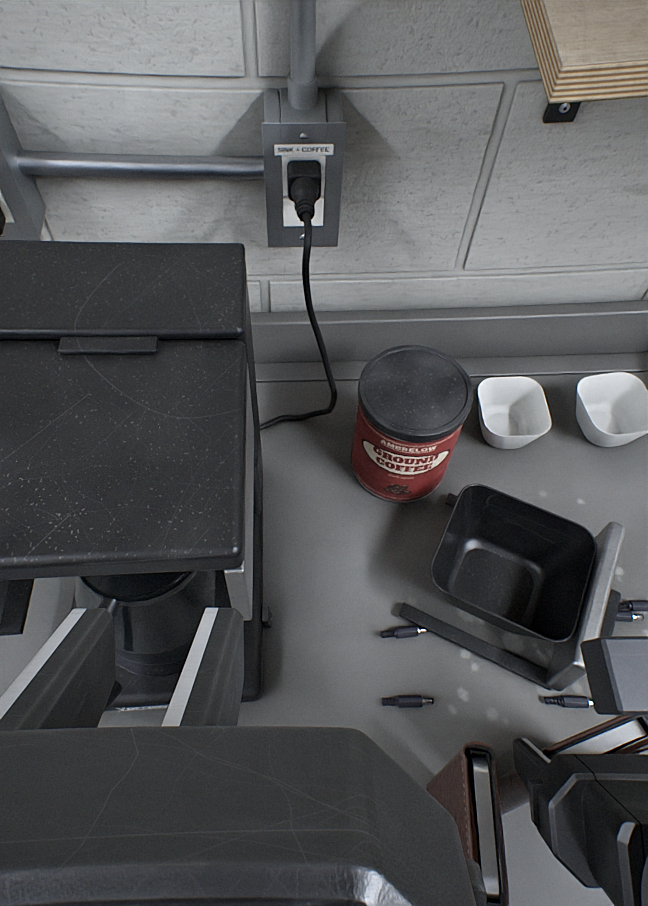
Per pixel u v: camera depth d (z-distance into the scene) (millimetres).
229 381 444
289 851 88
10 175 584
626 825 365
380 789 100
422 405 639
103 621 166
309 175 564
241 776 98
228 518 393
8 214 613
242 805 94
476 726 623
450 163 641
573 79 349
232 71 566
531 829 586
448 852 103
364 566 698
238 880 86
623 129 627
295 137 561
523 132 621
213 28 541
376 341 807
